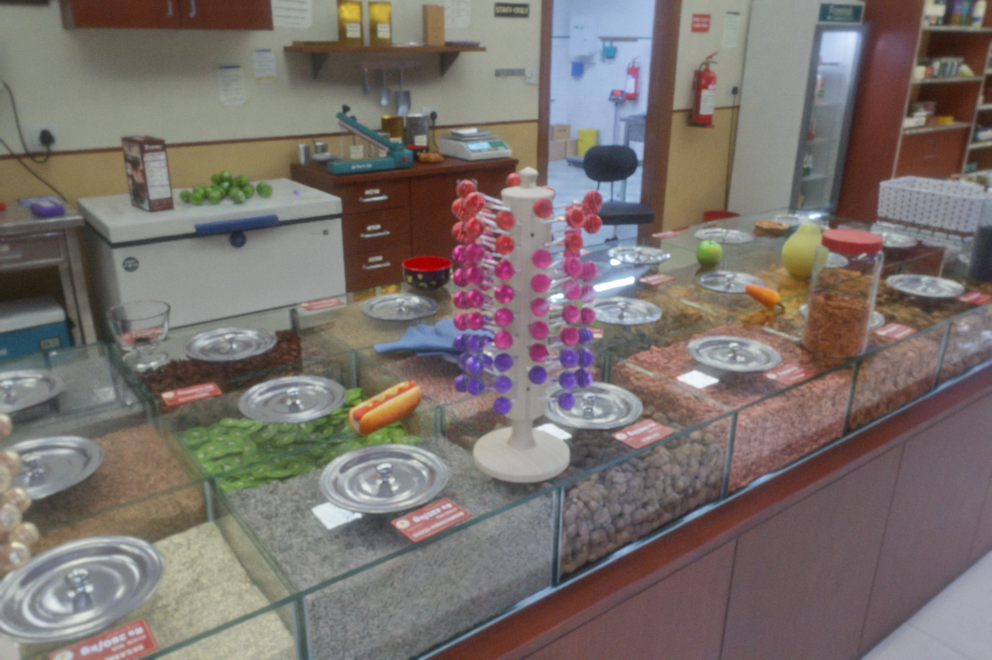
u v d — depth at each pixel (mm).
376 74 4088
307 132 3953
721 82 5752
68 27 3100
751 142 5900
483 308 1150
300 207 3327
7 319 3045
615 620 1232
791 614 1635
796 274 2150
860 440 1679
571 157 9699
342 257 3527
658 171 5618
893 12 5534
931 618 2184
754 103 5810
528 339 1108
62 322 3160
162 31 3421
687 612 1364
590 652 1215
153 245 3015
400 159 3805
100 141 3401
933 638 2111
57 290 3470
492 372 1181
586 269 1063
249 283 3294
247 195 3382
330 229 3449
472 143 4132
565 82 10400
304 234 3381
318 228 3412
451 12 4245
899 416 1789
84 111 3330
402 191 3839
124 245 2950
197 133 3634
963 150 6424
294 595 912
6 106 3159
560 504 1161
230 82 3655
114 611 878
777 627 1611
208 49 3556
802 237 2111
